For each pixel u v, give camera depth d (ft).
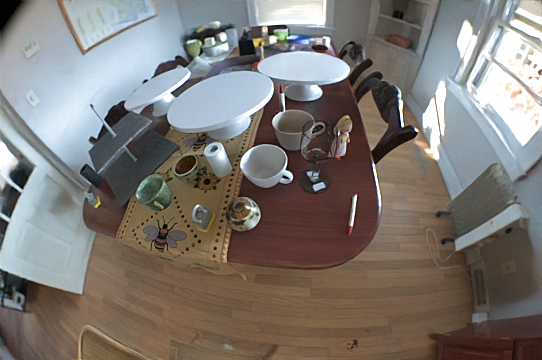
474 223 2.698
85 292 3.033
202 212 1.141
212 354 1.885
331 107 1.829
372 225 1.177
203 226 1.139
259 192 1.341
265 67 1.641
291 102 1.898
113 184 1.450
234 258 1.120
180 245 1.152
